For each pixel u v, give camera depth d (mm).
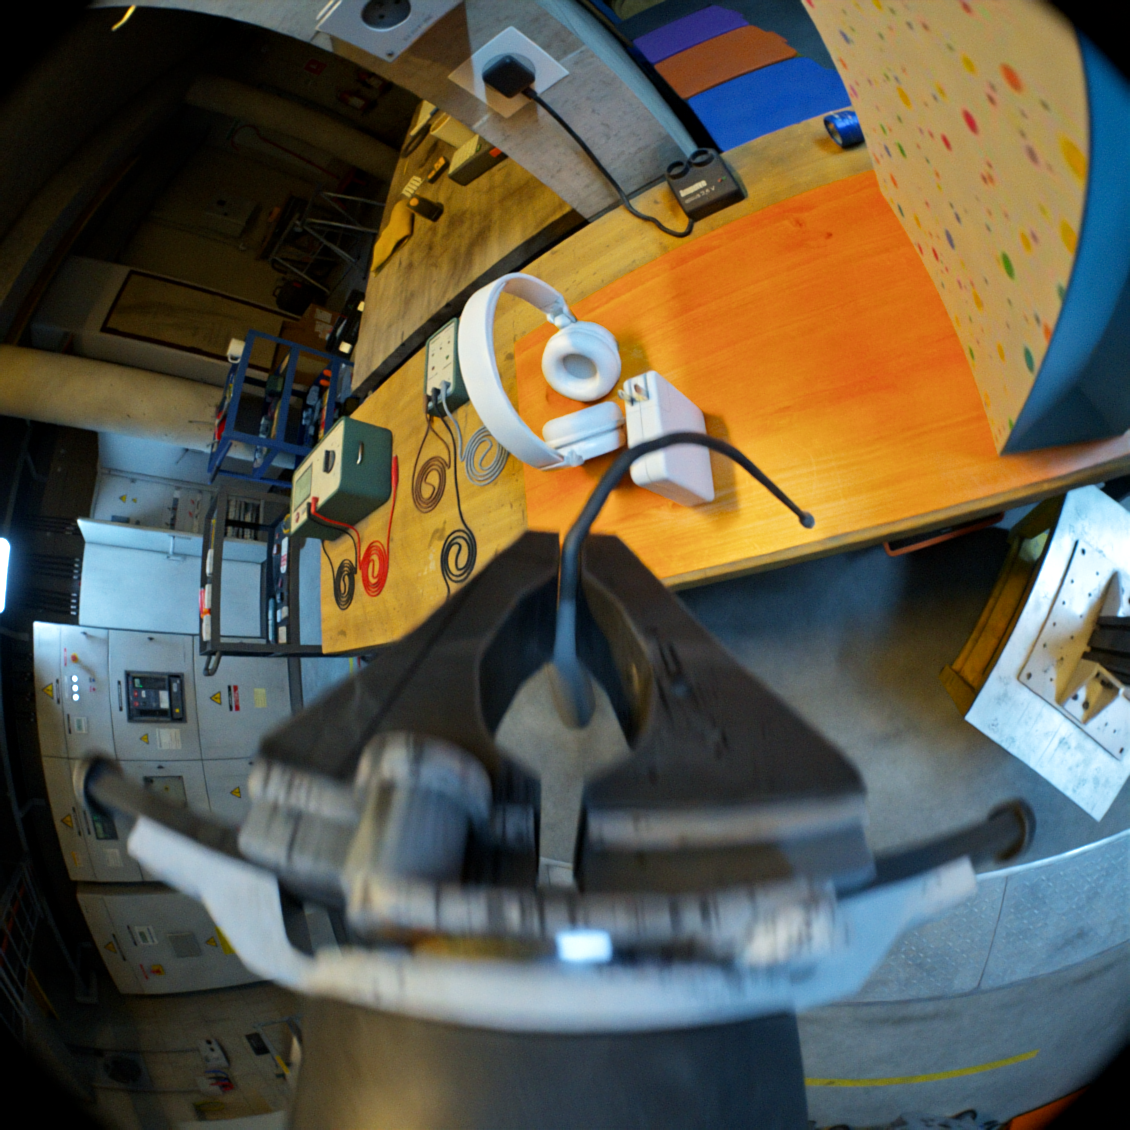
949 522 262
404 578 631
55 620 1847
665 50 786
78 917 1166
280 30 142
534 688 1528
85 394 1225
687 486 318
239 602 2982
